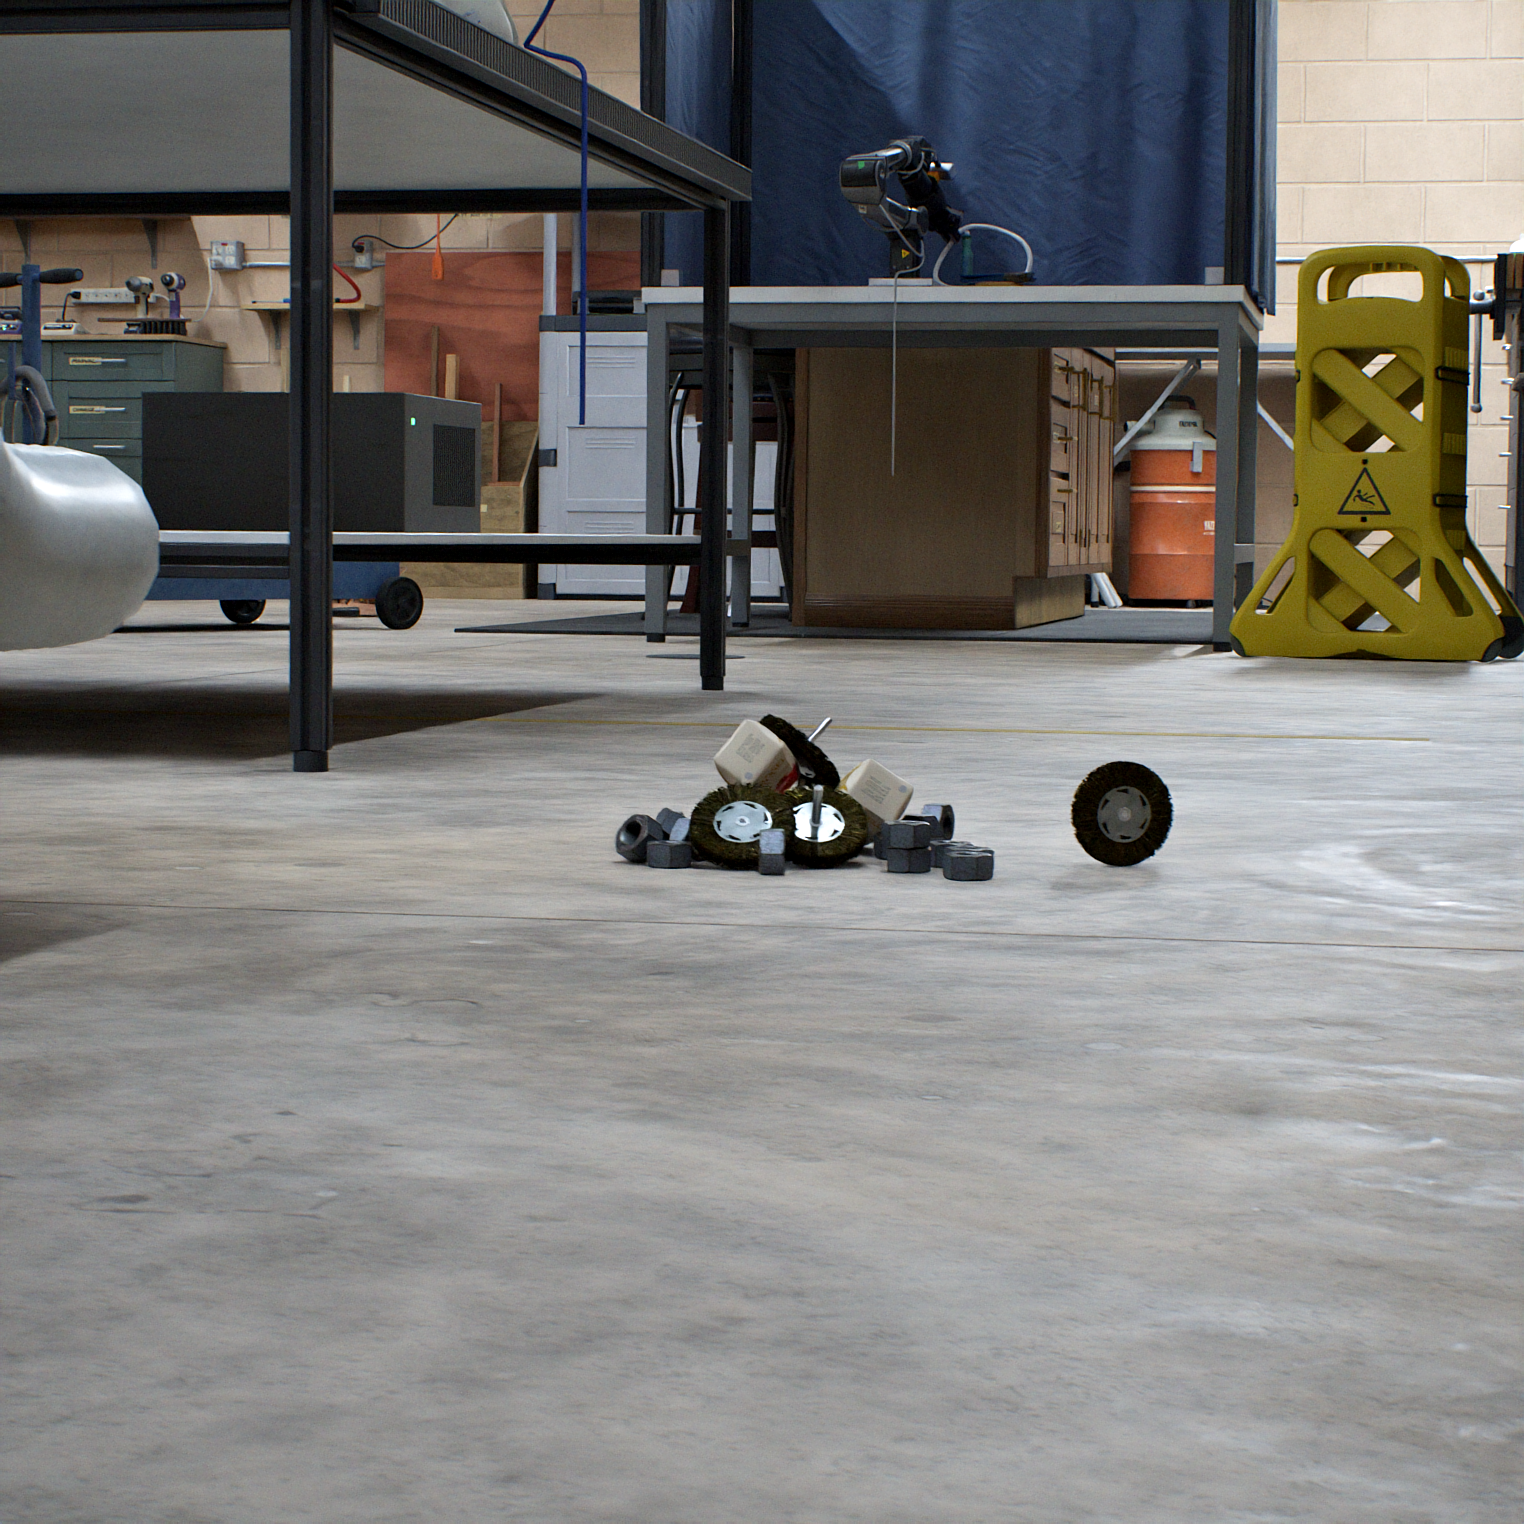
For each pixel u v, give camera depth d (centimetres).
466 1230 113.9
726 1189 121.5
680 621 867.6
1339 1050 156.2
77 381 1200.0
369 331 1231.2
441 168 482.1
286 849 248.8
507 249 1219.9
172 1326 99.8
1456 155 1154.2
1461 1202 120.5
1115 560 1184.9
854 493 831.2
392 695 482.7
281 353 1228.0
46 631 182.3
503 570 1175.1
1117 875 236.0
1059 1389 93.5
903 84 811.5
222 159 473.3
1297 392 668.4
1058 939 198.1
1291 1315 102.7
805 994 173.3
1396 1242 113.6
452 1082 144.5
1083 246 806.1
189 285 1243.1
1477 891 227.8
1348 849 257.7
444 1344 97.9
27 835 258.0
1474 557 680.8
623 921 205.4
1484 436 1158.2
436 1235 113.1
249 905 211.6
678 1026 161.6
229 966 182.0
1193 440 1130.3
